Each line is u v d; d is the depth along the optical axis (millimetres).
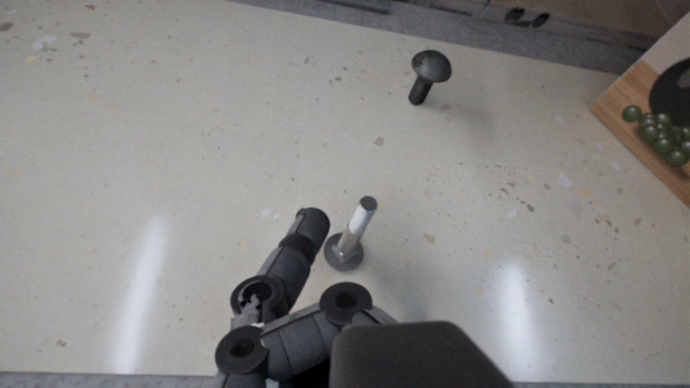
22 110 229
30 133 223
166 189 222
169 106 253
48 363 168
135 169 225
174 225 212
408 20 365
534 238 260
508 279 239
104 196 212
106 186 216
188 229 213
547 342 223
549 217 273
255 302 132
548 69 370
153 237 206
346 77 304
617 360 226
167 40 284
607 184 303
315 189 244
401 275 225
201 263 204
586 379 216
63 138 225
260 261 212
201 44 289
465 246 245
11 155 213
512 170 289
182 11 304
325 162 256
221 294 198
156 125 243
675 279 267
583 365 220
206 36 295
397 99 303
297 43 313
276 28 317
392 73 318
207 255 207
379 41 337
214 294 198
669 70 286
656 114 304
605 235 275
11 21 262
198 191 226
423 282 226
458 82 330
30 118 227
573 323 233
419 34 357
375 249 231
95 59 261
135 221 209
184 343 183
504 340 218
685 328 248
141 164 227
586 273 254
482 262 242
